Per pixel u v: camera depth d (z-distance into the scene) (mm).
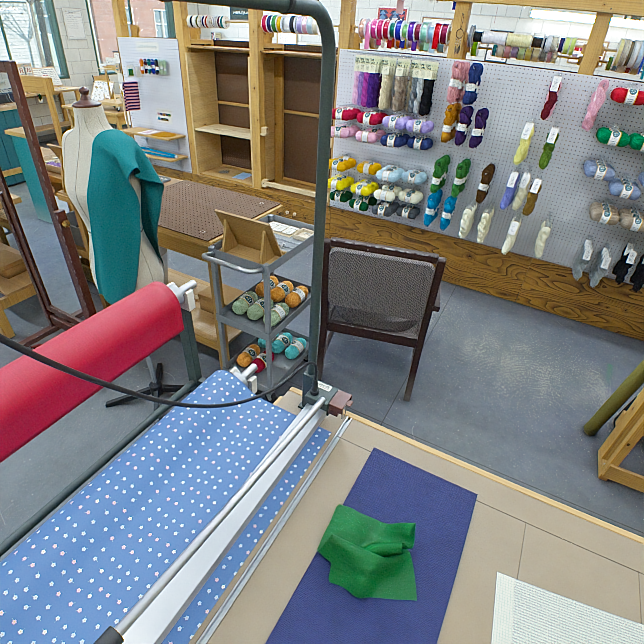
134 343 959
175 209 2147
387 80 2761
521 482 1931
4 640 605
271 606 694
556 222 2856
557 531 829
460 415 2267
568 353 2777
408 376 2281
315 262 821
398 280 1882
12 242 3690
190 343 1213
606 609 705
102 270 1599
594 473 1985
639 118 2334
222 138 4391
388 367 2565
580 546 803
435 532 815
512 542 807
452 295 3323
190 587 644
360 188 3188
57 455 1906
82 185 1434
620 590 732
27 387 759
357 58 2866
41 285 2272
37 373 778
